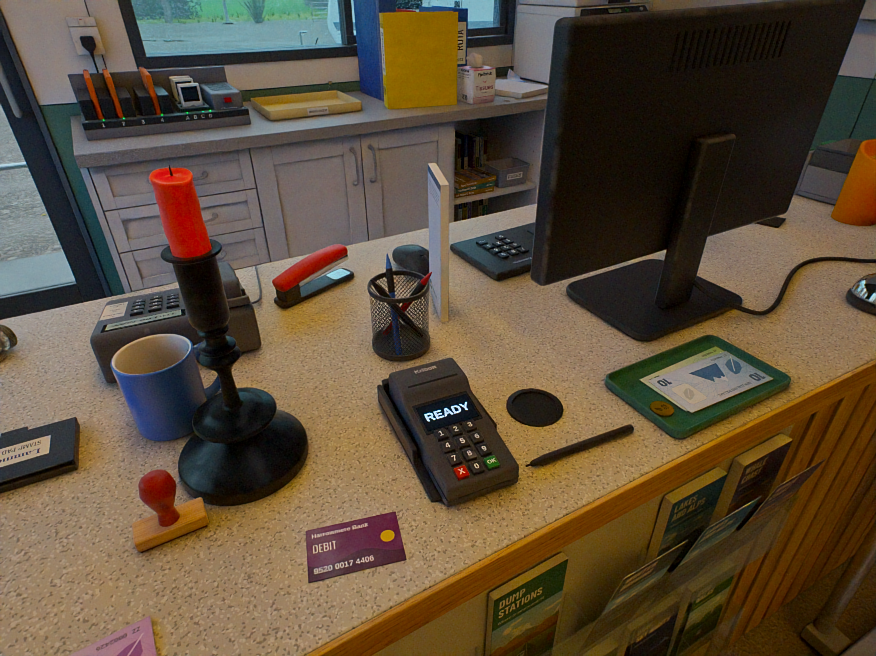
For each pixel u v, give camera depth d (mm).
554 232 675
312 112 2073
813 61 764
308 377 723
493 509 543
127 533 526
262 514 541
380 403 672
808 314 847
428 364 649
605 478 576
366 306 876
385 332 791
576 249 709
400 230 2348
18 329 826
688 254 796
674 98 670
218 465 554
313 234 2162
